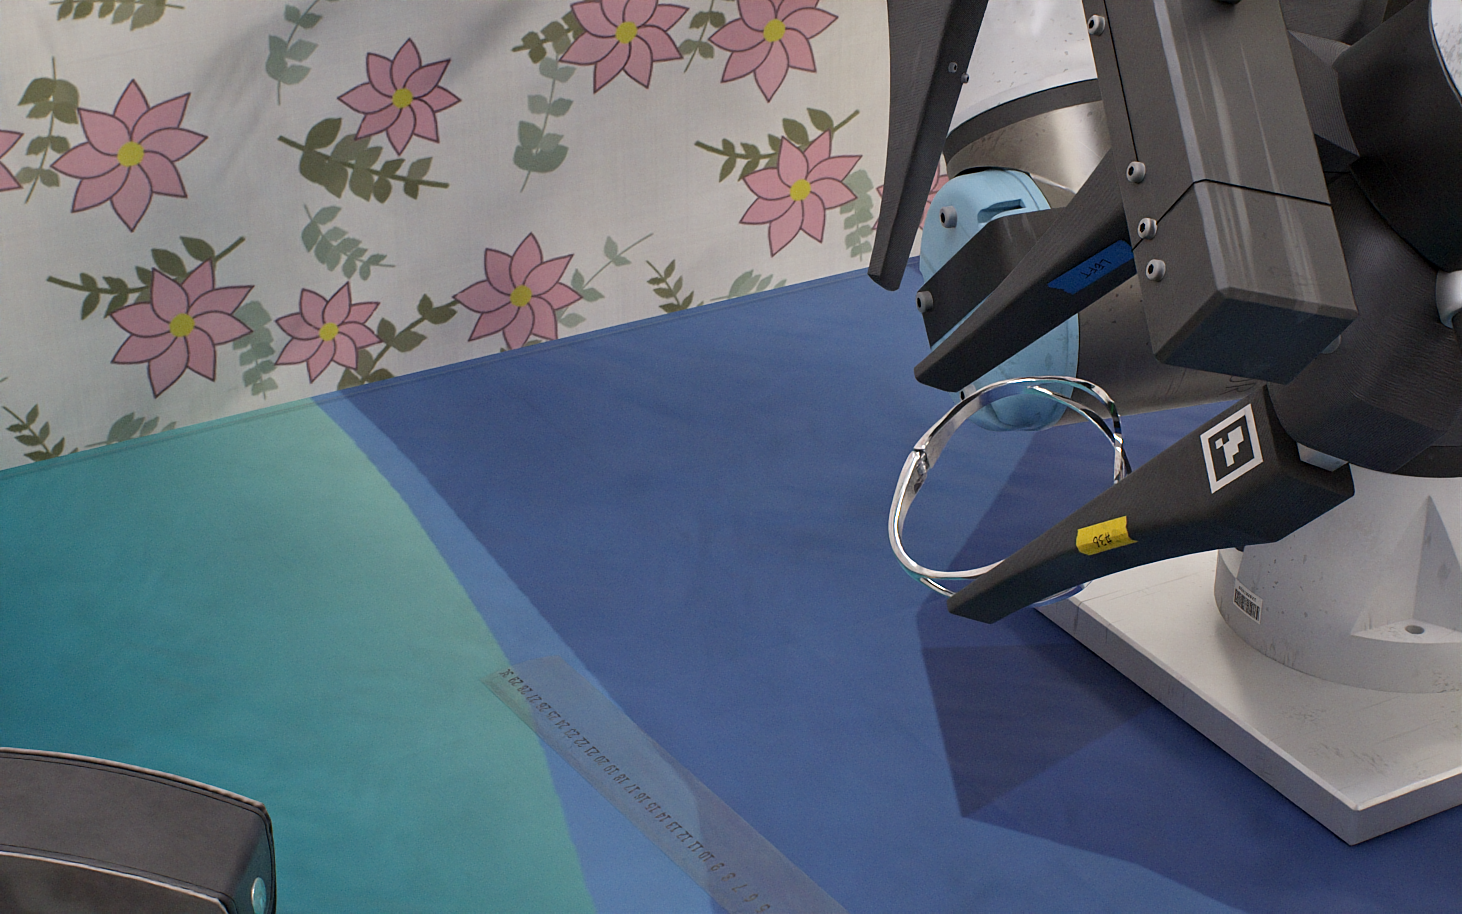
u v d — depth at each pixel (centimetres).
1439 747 99.0
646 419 124.3
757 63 130.0
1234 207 53.3
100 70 114.3
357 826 97.8
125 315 119.8
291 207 121.5
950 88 72.4
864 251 137.8
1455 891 94.6
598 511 117.2
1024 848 96.8
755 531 115.8
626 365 128.9
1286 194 54.0
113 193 117.0
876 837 97.4
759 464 120.8
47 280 117.3
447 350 128.6
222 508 117.3
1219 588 106.8
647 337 131.5
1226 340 53.3
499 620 109.7
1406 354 57.9
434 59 121.7
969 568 113.3
